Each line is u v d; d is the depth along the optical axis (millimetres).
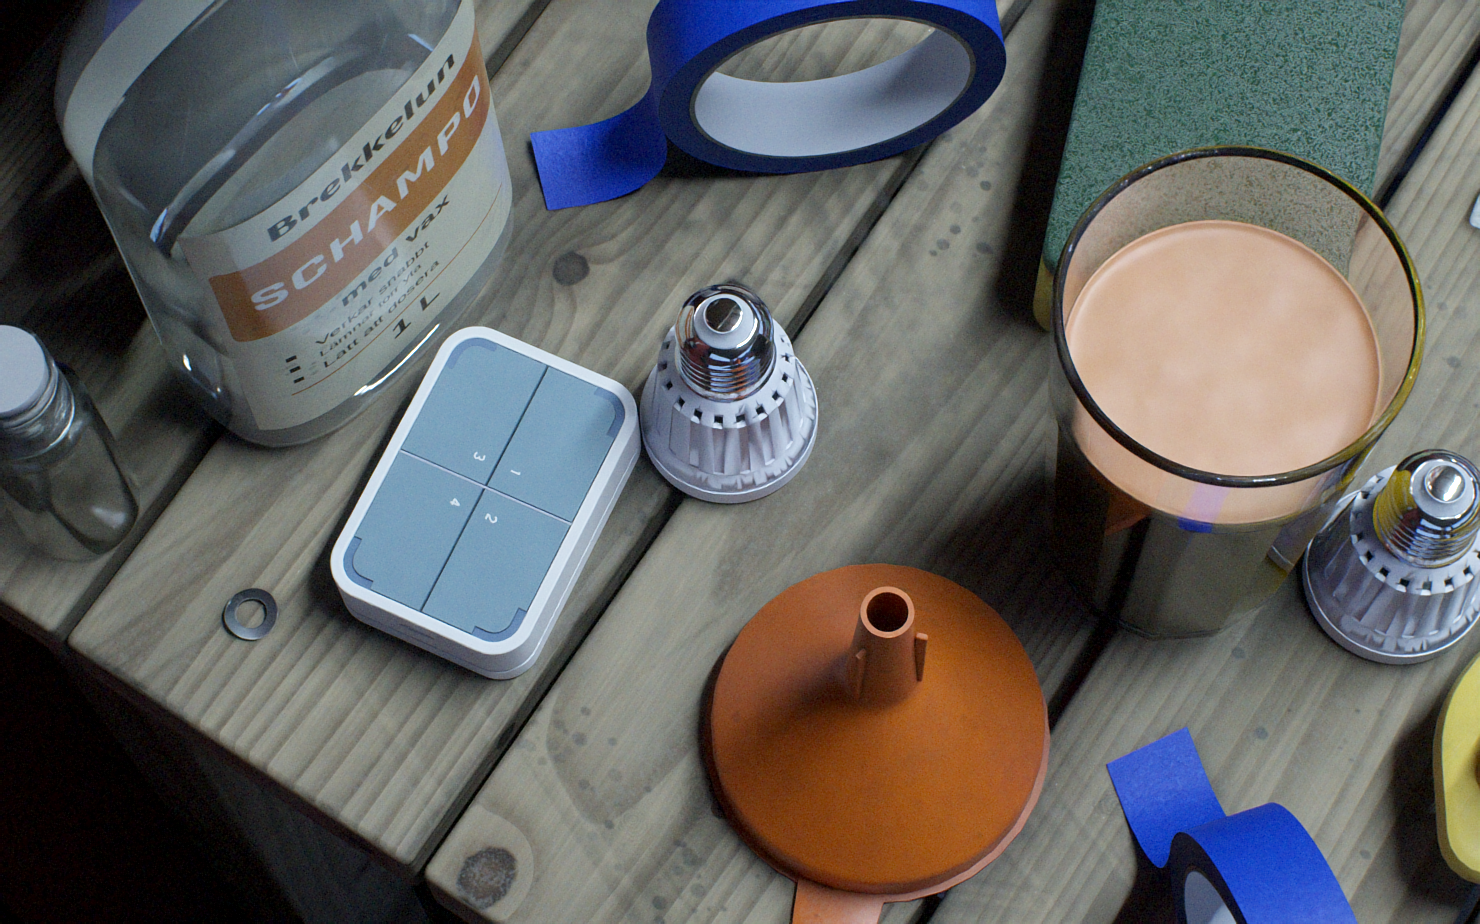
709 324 809
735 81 897
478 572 840
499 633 835
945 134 912
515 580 839
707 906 831
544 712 852
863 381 884
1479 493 793
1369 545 815
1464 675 813
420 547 843
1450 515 790
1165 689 850
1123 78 866
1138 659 853
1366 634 841
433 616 836
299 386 841
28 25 951
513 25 930
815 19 824
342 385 856
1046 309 874
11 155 916
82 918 1438
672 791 843
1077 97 865
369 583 840
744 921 830
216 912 1620
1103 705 848
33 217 909
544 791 844
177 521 874
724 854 836
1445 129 908
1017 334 888
